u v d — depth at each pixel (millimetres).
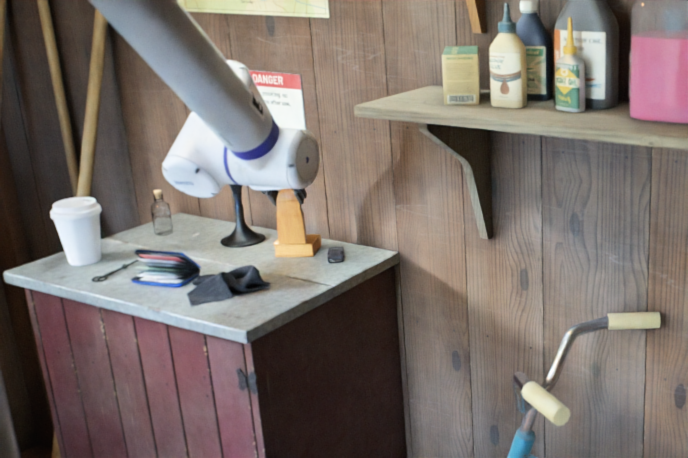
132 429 1800
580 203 1670
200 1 1942
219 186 1506
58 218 1775
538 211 1716
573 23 1469
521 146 1691
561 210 1693
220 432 1676
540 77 1546
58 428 1923
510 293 1804
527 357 1832
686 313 1639
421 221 1851
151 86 2091
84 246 1810
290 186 1476
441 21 1688
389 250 1905
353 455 1881
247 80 1550
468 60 1513
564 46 1450
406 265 1904
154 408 1746
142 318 1679
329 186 1936
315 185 1953
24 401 2652
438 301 1894
